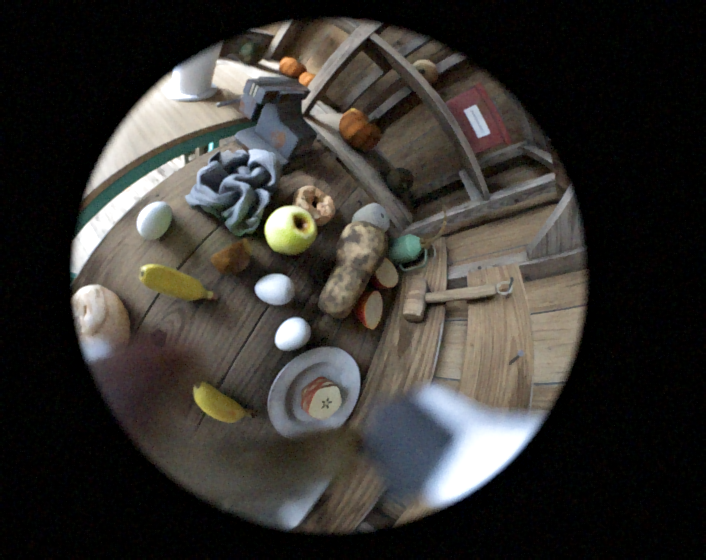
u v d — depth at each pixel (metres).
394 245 0.427
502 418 0.091
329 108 0.451
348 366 0.280
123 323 0.092
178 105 0.129
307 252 0.292
